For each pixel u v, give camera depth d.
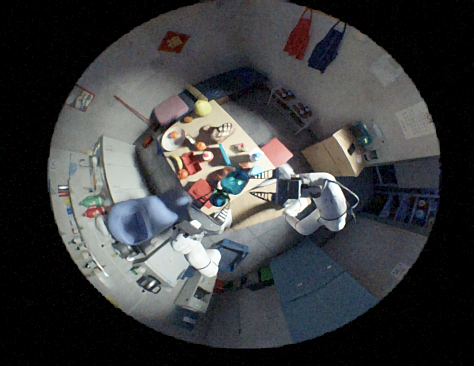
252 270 1.354
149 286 0.370
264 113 1.470
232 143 0.718
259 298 0.808
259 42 0.610
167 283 0.532
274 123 1.462
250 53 0.905
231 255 1.372
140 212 0.604
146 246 0.704
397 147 0.334
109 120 0.646
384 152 0.505
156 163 1.438
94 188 0.571
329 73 0.499
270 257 1.369
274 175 0.299
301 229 0.377
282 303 0.443
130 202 0.596
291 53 0.531
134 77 0.459
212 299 0.907
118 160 0.939
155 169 1.434
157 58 0.425
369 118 0.494
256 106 1.476
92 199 0.480
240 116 1.467
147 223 0.615
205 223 0.286
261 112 1.471
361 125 0.572
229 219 0.759
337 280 0.404
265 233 1.391
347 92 0.517
